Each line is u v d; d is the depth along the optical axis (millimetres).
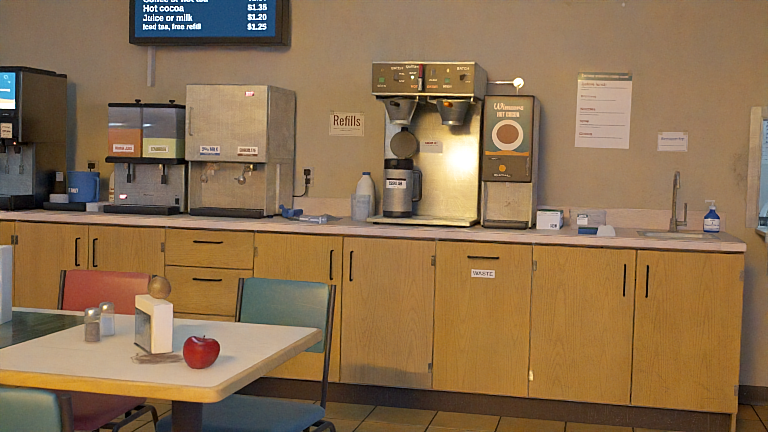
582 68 5112
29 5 5808
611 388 4438
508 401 4628
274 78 5491
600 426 4511
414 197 5097
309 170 5439
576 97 5126
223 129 5027
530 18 5159
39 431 1633
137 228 4922
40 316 2751
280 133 5186
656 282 4371
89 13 5724
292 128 5389
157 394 1998
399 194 4853
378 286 4658
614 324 4421
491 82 5187
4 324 2611
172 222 4852
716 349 4328
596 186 5126
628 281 4398
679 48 4999
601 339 4437
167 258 4894
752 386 4998
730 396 4324
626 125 5075
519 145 4679
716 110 4974
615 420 4521
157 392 1998
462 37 5244
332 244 4698
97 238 4972
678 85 5009
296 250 4740
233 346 2408
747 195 4956
